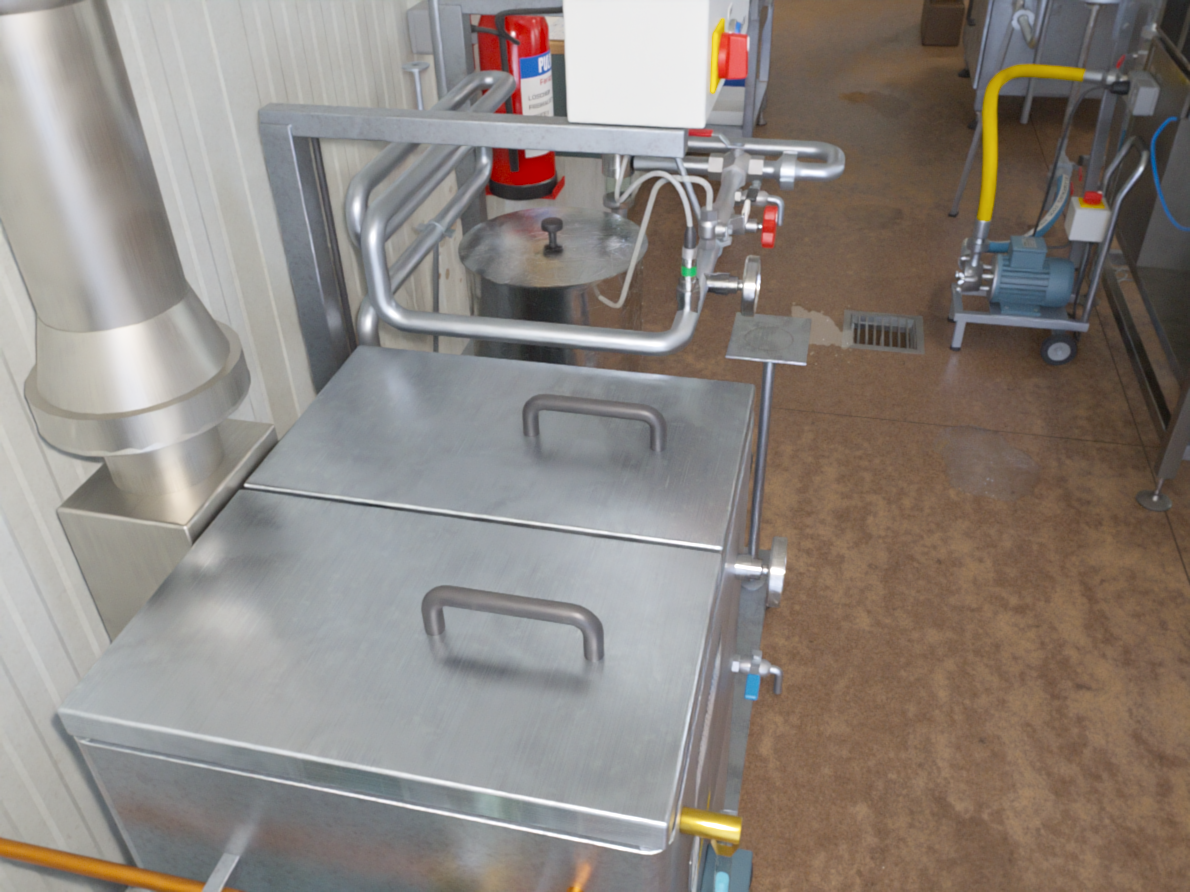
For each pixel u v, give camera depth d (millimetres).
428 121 1147
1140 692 2017
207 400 950
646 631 870
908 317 3275
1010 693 2023
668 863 755
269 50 1382
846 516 2479
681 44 1041
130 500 1008
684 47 1042
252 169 1374
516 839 765
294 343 1537
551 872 779
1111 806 1811
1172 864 1718
